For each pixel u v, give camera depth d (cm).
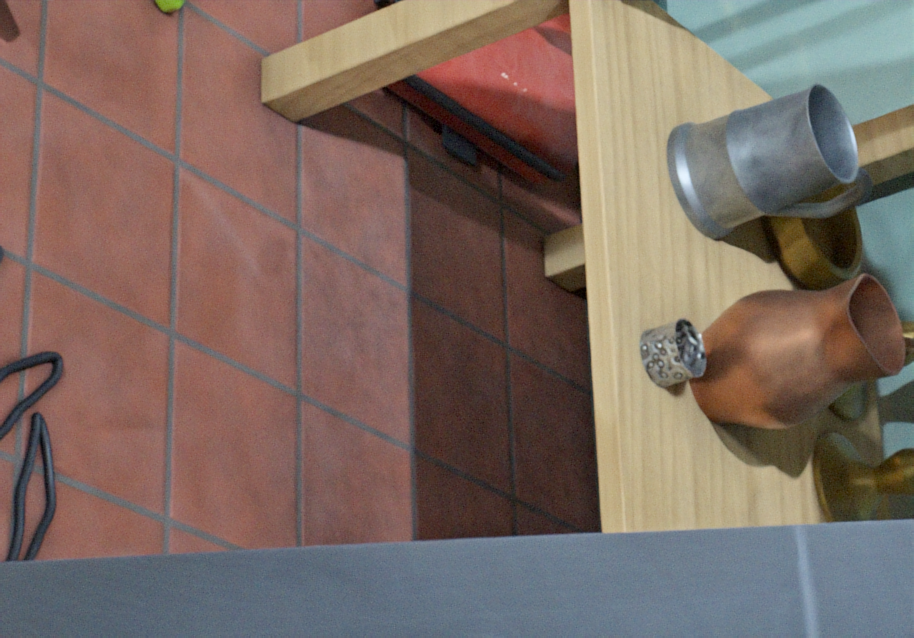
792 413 193.3
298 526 200.0
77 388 182.5
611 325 187.9
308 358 208.4
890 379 231.5
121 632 7.9
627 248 193.9
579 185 258.8
